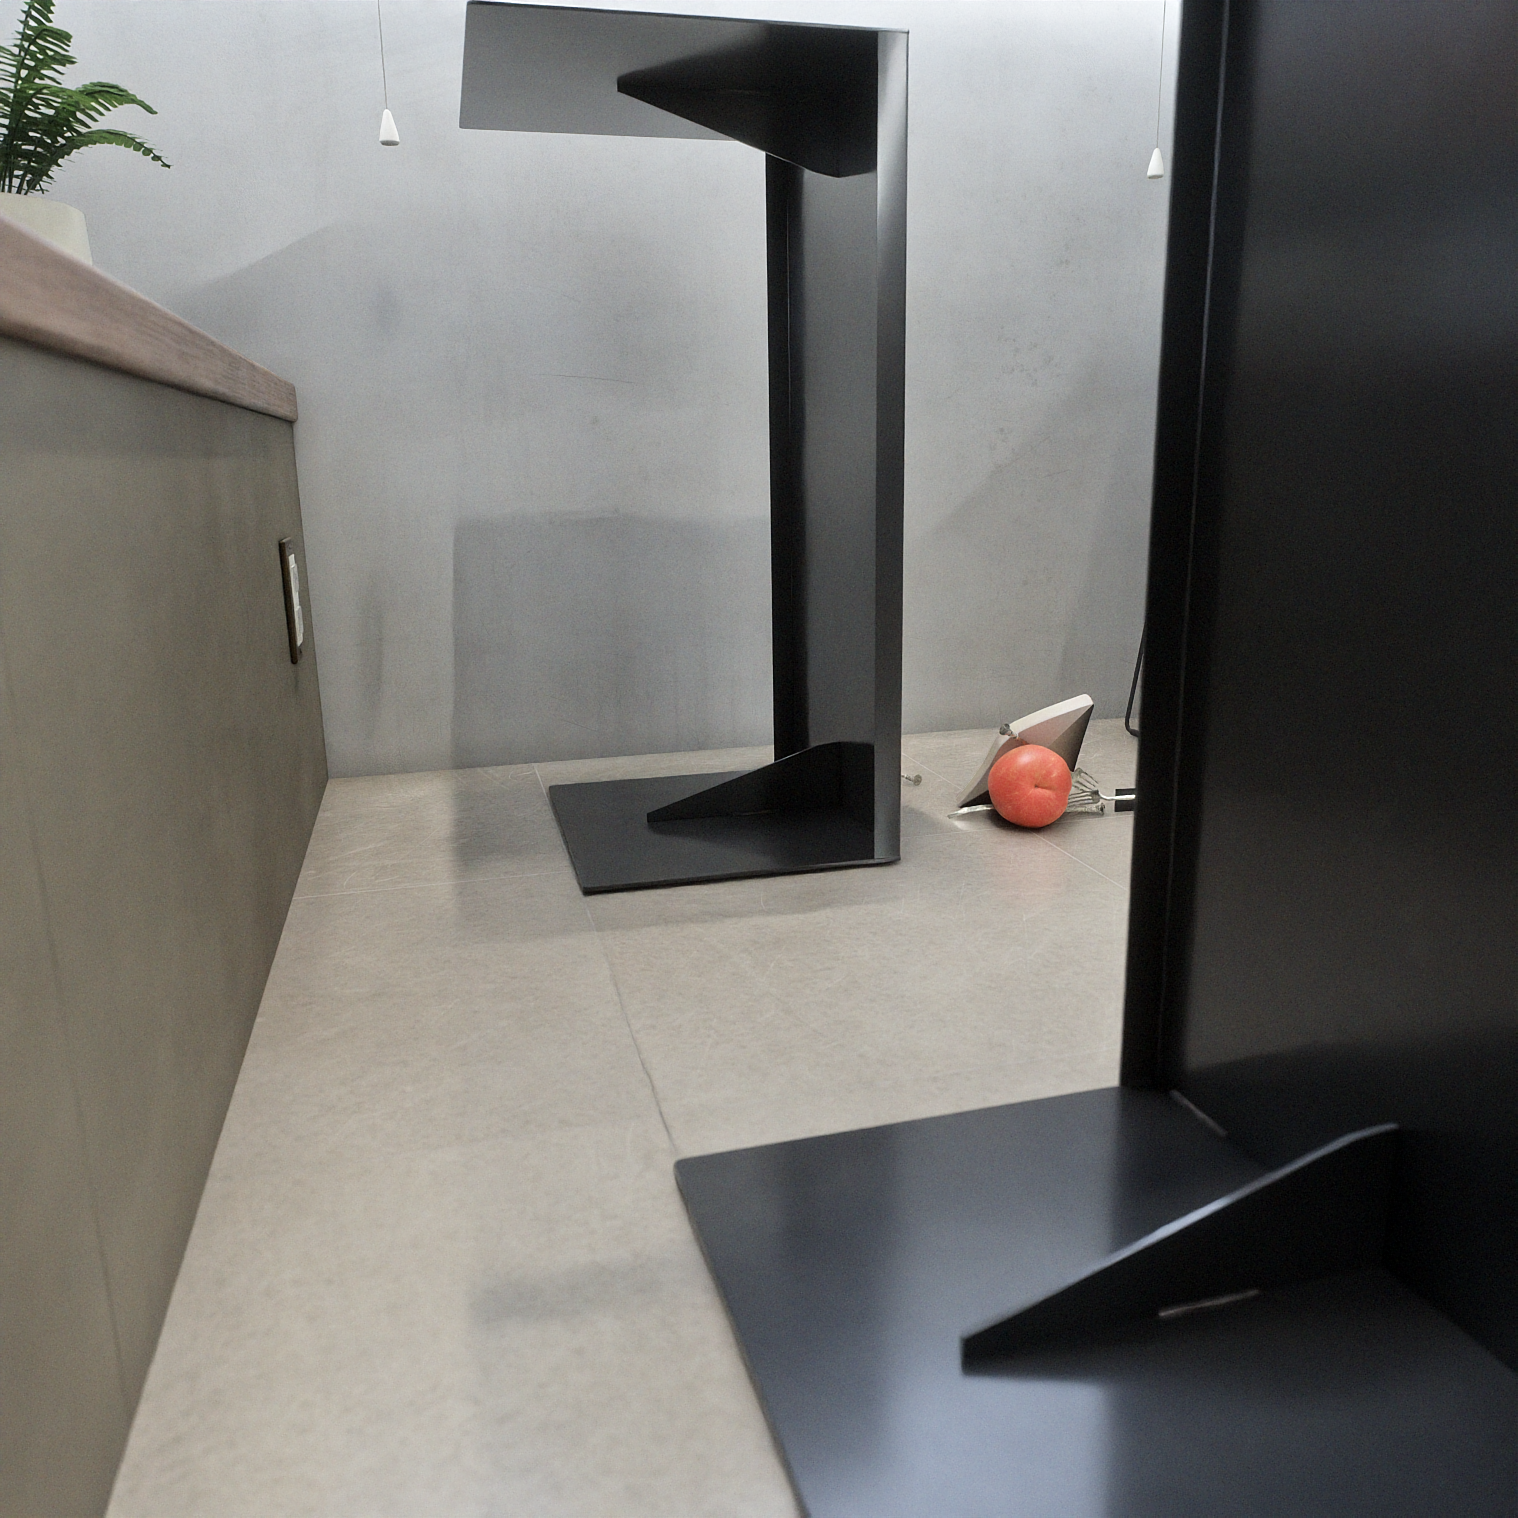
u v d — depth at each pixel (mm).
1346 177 529
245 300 1356
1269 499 593
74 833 475
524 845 1222
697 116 1121
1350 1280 551
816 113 1146
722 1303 556
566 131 1255
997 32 1498
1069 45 1524
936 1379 496
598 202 1426
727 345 1500
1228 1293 539
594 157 1414
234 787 836
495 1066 777
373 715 1490
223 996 741
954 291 1557
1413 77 491
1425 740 512
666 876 1099
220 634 829
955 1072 760
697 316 1483
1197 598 654
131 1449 479
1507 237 456
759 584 1577
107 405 577
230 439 939
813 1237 588
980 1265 566
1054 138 1546
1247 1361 503
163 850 618
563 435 1474
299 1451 477
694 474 1524
